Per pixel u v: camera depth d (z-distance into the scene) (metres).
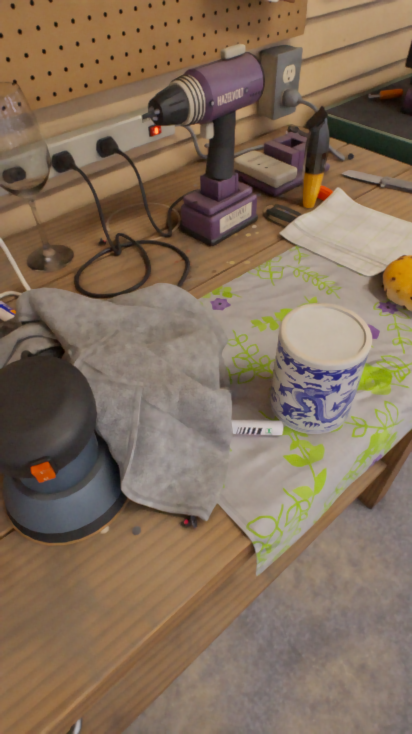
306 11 0.839
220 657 1.092
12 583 0.369
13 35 0.564
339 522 1.306
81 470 0.371
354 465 0.451
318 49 0.948
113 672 0.329
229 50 0.557
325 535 1.282
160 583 0.365
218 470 0.422
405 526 1.293
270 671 1.070
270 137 0.960
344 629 1.123
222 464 0.426
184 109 0.536
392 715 1.007
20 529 0.394
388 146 0.910
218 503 0.408
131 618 0.349
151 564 0.376
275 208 0.734
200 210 0.665
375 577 1.203
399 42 1.116
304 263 0.650
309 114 1.043
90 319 0.458
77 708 0.320
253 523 0.393
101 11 0.614
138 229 0.728
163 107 0.523
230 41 0.769
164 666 0.881
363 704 1.022
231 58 0.569
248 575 0.990
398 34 1.099
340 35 0.969
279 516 0.399
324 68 0.996
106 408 0.380
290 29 0.837
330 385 0.395
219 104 0.558
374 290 0.604
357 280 0.620
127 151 0.790
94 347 0.415
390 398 0.479
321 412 0.424
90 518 0.383
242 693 1.043
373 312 0.575
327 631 1.122
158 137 0.772
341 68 1.029
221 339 0.504
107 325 0.459
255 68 0.577
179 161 0.877
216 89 0.545
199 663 1.085
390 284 0.568
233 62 0.564
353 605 1.159
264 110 0.912
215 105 0.554
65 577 0.371
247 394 0.492
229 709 1.024
